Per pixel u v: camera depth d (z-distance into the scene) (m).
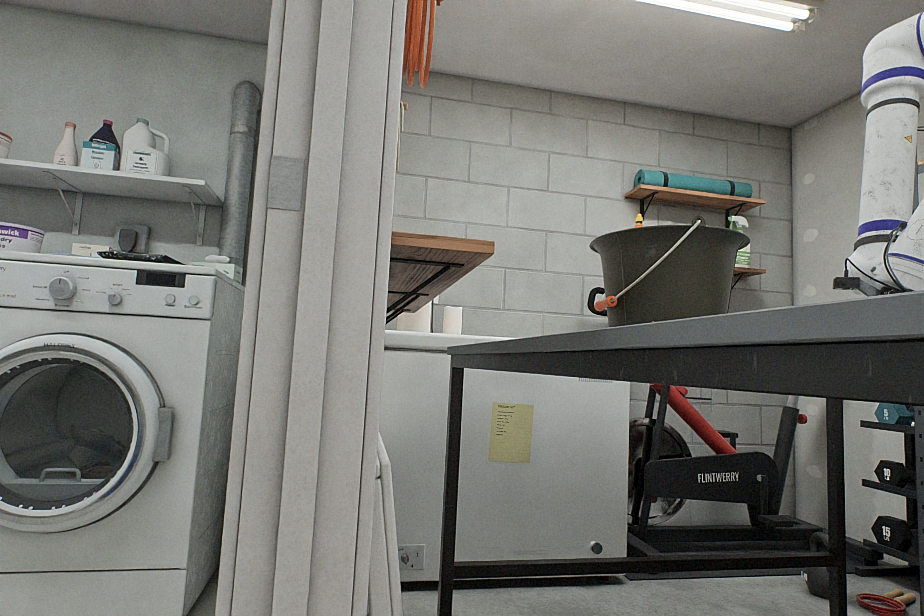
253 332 0.584
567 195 2.674
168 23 2.315
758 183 2.909
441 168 2.555
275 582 0.552
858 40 2.191
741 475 2.286
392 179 0.630
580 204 2.684
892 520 2.011
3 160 1.916
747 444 2.754
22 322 1.402
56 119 2.236
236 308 1.801
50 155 2.219
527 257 2.603
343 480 0.584
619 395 1.943
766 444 2.777
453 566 1.404
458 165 2.573
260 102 2.404
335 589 0.573
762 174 2.919
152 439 1.401
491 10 2.122
